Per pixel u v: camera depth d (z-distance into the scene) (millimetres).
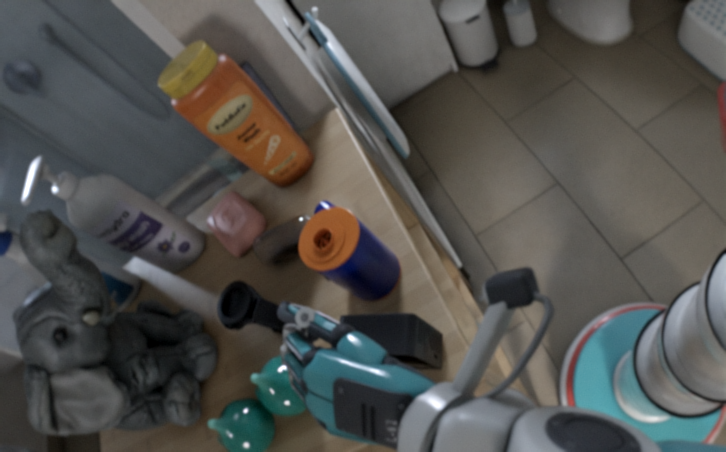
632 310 890
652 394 501
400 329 317
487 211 1304
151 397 432
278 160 517
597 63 1352
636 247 1056
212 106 424
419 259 434
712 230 974
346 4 1238
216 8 453
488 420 149
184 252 558
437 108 1573
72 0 1125
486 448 145
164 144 1667
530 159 1314
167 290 582
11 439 1471
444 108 1558
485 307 1177
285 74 554
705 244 970
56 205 1456
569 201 1199
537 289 165
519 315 1125
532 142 1337
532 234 1208
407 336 313
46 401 334
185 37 464
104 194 450
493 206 1302
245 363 469
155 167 1731
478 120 1468
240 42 496
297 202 543
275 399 371
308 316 226
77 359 352
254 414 384
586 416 145
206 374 462
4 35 1094
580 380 856
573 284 1094
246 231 524
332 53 653
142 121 1550
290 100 588
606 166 1190
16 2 1045
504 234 1247
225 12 461
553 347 1048
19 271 1240
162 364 433
